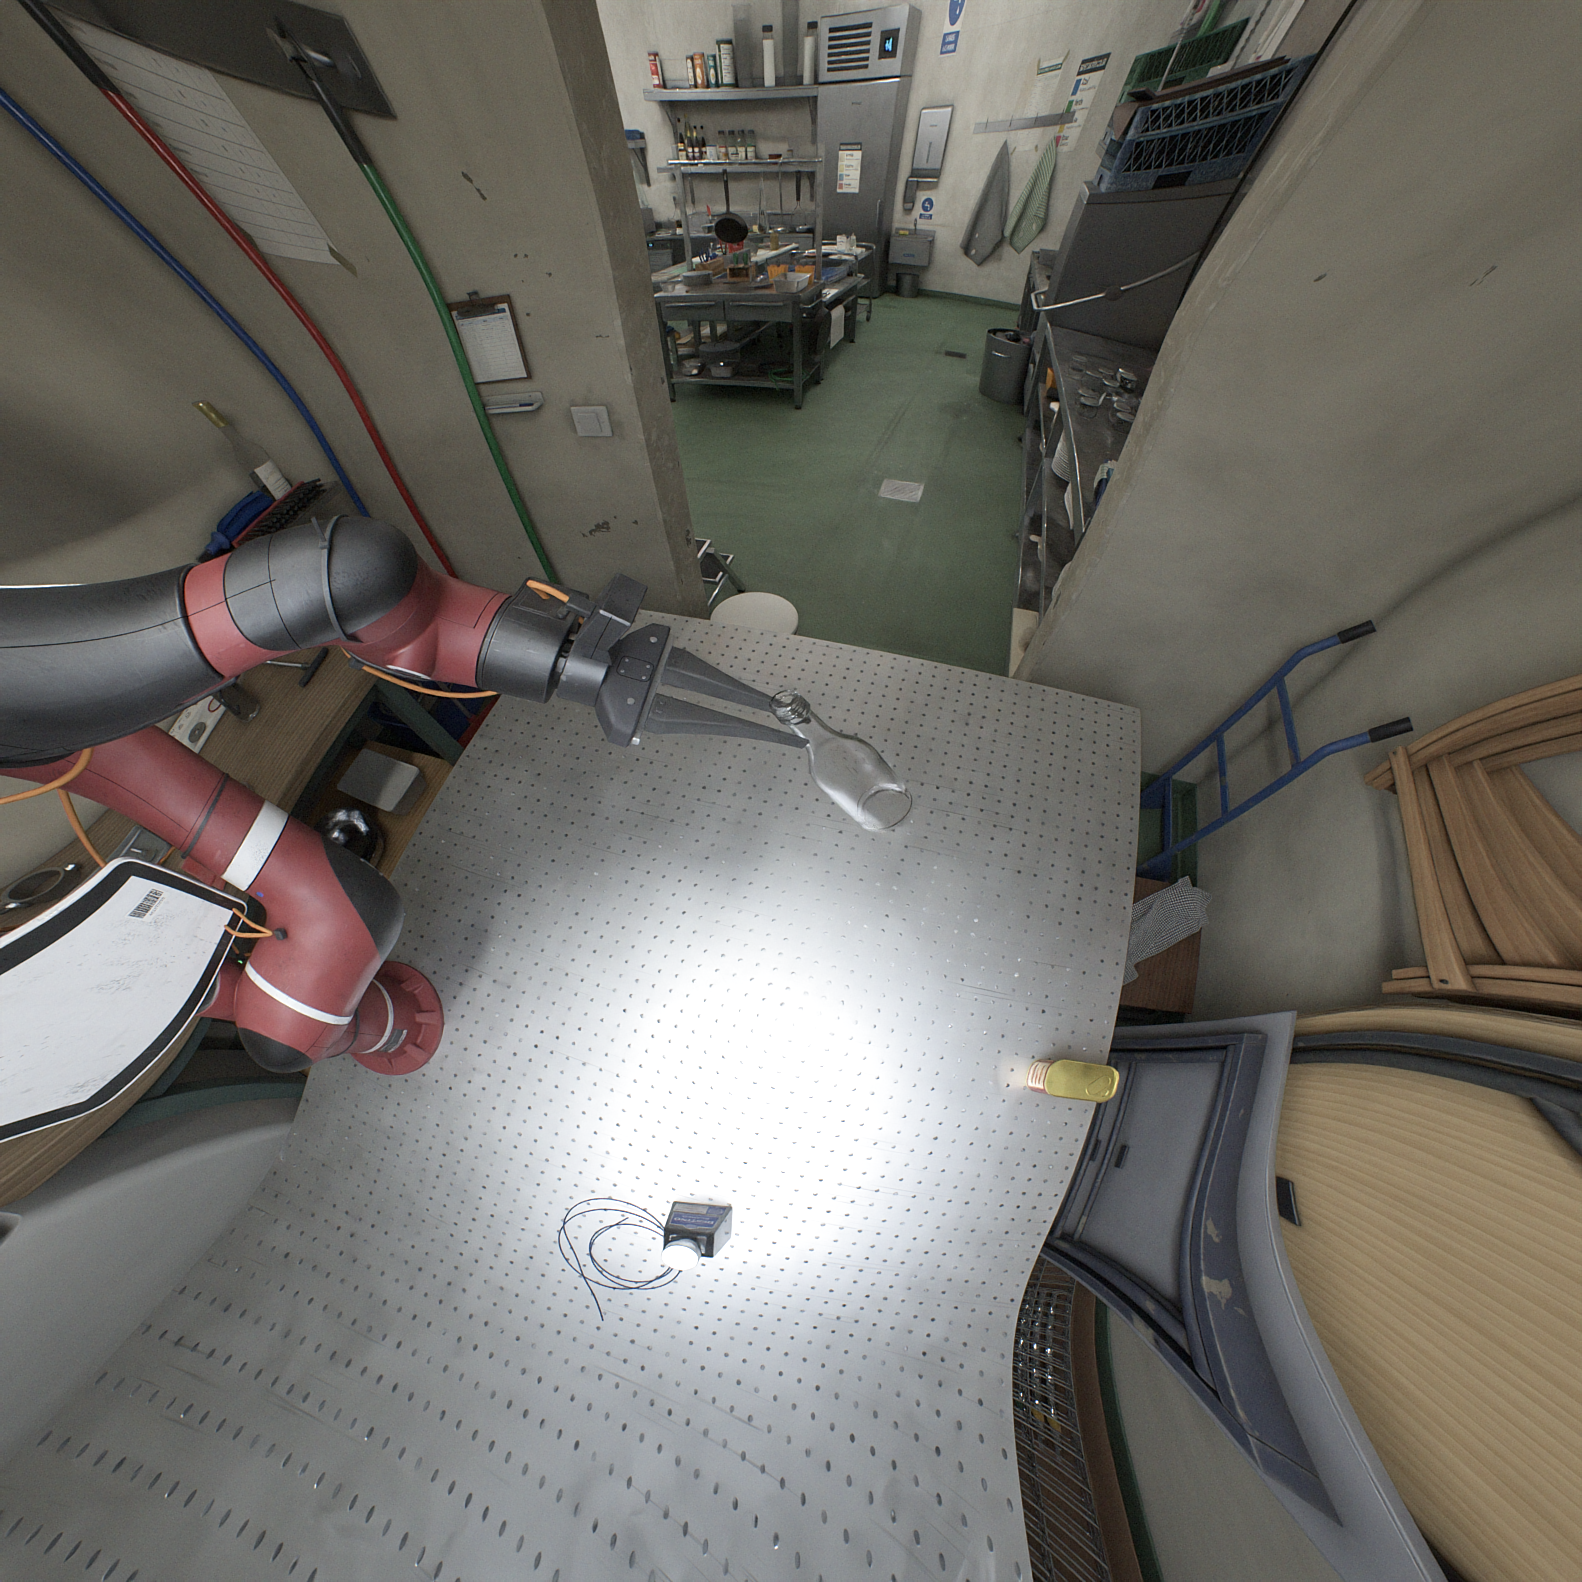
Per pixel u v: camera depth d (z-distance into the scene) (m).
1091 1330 1.009
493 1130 0.692
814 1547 0.461
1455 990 0.526
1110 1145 0.976
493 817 0.943
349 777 1.639
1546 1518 0.459
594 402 1.072
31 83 0.765
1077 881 0.873
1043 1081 0.666
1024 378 3.170
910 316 4.586
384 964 0.802
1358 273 0.543
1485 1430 0.472
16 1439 0.800
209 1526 0.494
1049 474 2.070
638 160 4.325
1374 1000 0.754
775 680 1.073
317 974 0.466
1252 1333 0.549
